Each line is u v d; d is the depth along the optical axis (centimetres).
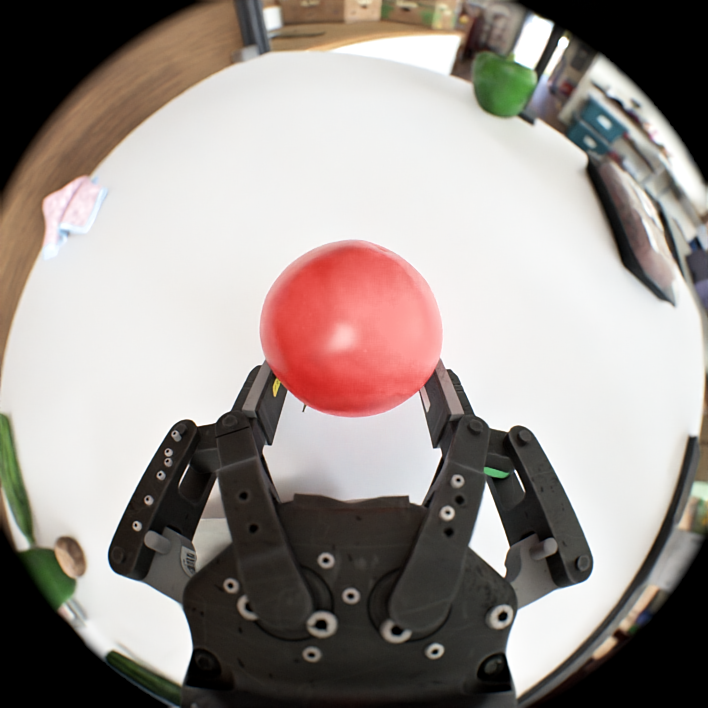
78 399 12.0
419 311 7.2
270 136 15.8
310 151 15.4
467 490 5.3
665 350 13.9
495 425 12.5
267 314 7.7
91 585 8.3
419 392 12.1
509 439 7.1
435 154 15.6
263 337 8.0
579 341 13.5
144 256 13.8
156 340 12.9
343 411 8.0
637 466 11.9
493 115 17.5
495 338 13.3
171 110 18.4
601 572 10.1
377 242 14.0
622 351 13.5
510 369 13.0
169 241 14.0
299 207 14.4
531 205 15.2
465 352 13.1
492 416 12.6
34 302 13.2
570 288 14.1
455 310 13.5
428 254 14.0
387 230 14.2
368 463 12.1
